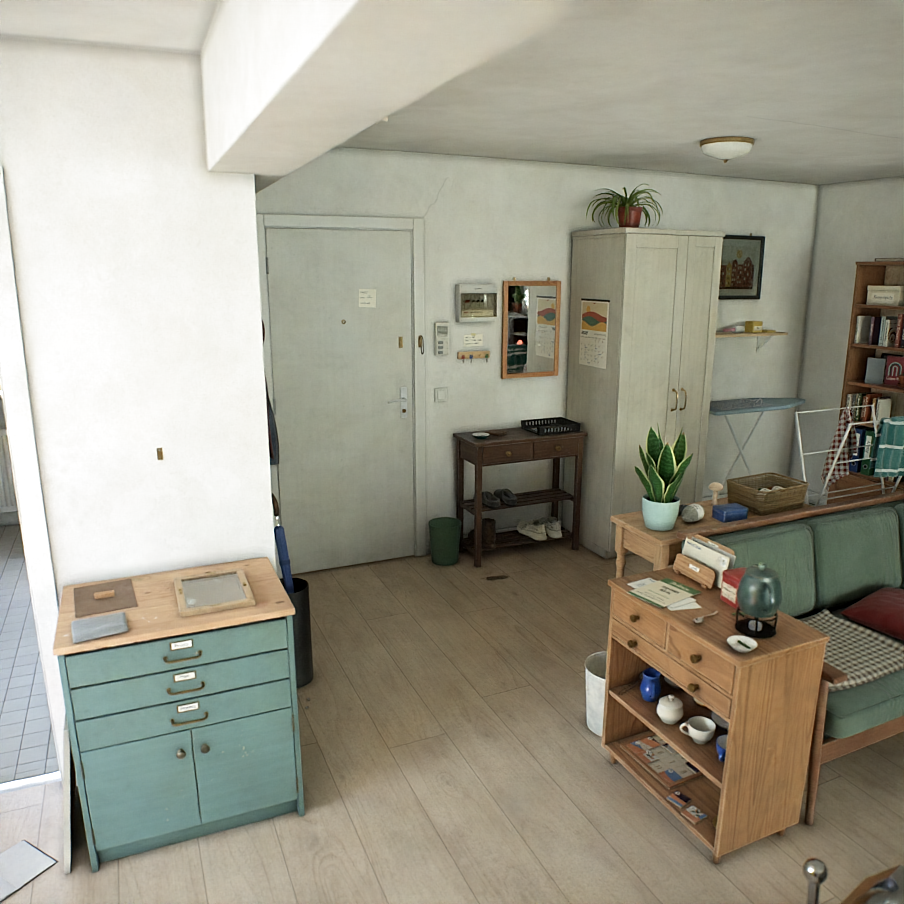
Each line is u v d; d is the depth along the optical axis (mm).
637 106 3020
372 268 4275
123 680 2134
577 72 2513
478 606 4080
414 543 4781
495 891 2173
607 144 3931
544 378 4911
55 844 2328
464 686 3285
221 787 2334
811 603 3002
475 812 2504
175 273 2389
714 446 5668
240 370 2542
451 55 1099
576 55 2314
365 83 1264
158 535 2548
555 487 5064
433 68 1170
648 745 2721
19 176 2151
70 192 2216
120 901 2116
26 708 3075
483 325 4644
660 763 2628
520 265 4659
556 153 4247
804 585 2956
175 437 2501
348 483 4503
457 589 4300
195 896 2142
